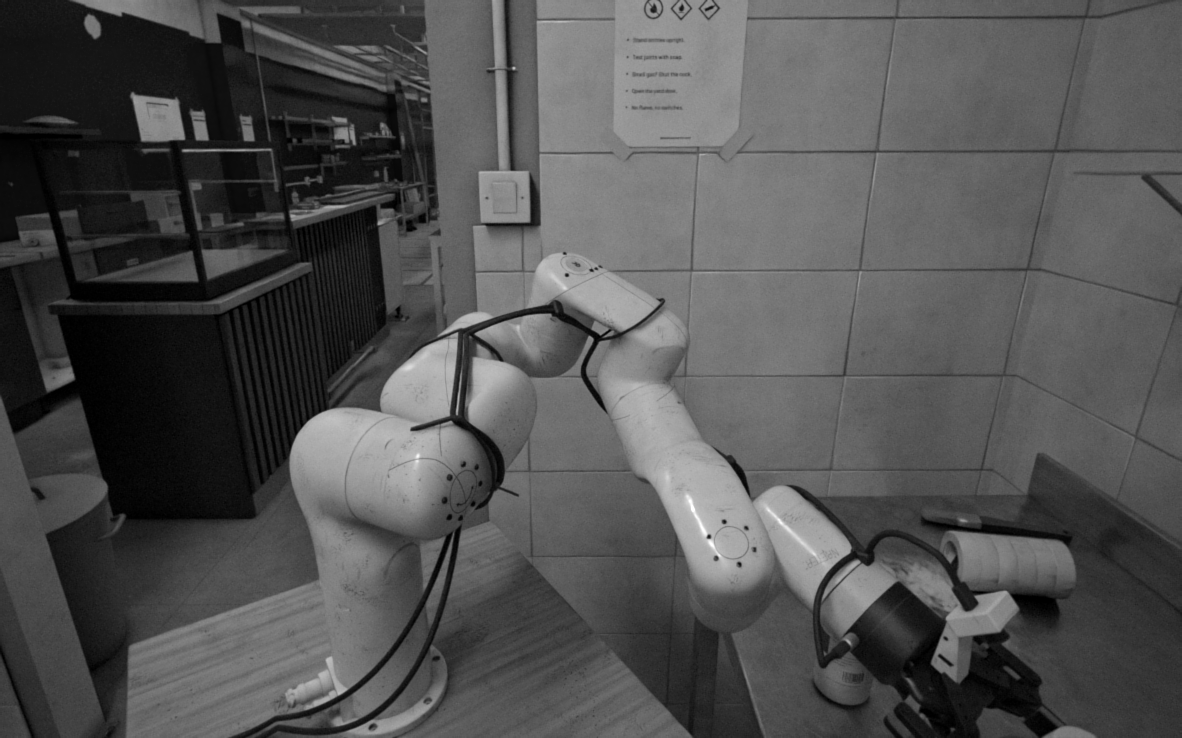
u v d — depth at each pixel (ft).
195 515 8.339
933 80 3.367
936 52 3.323
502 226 3.618
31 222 12.442
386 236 16.627
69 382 13.275
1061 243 3.537
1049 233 3.626
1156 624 2.579
